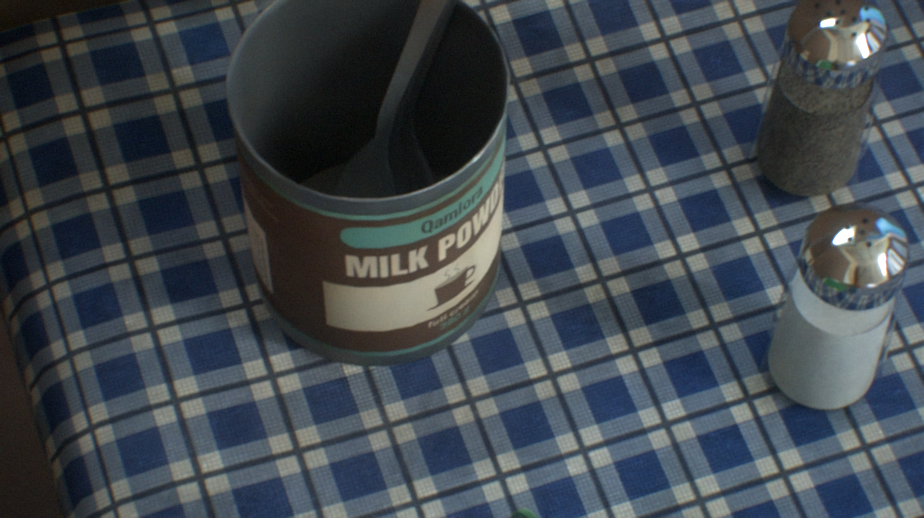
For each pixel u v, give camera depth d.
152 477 0.711
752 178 0.781
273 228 0.685
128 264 0.754
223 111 0.788
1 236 0.769
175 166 0.776
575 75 0.803
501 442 0.725
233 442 0.720
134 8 0.812
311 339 0.732
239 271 0.757
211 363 0.736
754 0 0.820
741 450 0.725
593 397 0.735
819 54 0.709
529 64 0.804
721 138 0.790
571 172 0.782
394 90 0.682
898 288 0.675
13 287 0.760
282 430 0.724
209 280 0.754
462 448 0.724
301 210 0.661
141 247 0.758
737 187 0.779
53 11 0.901
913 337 0.748
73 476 0.719
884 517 0.713
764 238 0.768
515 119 0.793
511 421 0.729
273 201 0.669
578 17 0.813
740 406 0.734
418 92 0.699
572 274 0.760
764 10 0.819
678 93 0.800
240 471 0.714
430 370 0.739
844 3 0.713
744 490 0.717
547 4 0.814
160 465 0.713
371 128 0.764
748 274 0.761
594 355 0.743
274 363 0.738
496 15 0.811
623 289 0.757
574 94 0.799
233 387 0.731
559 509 0.713
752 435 0.728
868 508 0.714
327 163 0.775
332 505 0.711
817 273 0.668
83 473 0.717
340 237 0.667
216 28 0.803
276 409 0.728
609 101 0.798
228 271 0.756
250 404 0.728
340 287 0.694
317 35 0.711
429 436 0.726
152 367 0.733
